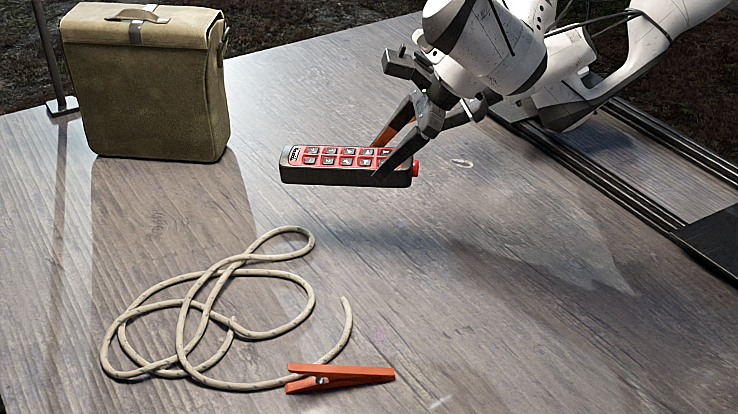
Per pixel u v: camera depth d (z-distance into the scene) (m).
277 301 1.278
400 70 1.200
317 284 1.310
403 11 4.346
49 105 1.767
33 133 1.696
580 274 1.324
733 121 3.392
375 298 1.282
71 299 1.286
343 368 1.129
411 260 1.356
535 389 1.130
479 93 1.219
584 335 1.213
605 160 1.595
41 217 1.461
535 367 1.163
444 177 1.552
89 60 1.487
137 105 1.528
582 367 1.162
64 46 1.479
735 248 1.316
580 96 1.516
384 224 1.436
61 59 3.921
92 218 1.457
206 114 1.525
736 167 1.516
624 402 1.110
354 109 1.766
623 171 1.563
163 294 1.294
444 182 1.539
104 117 1.555
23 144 1.662
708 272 1.325
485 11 1.052
